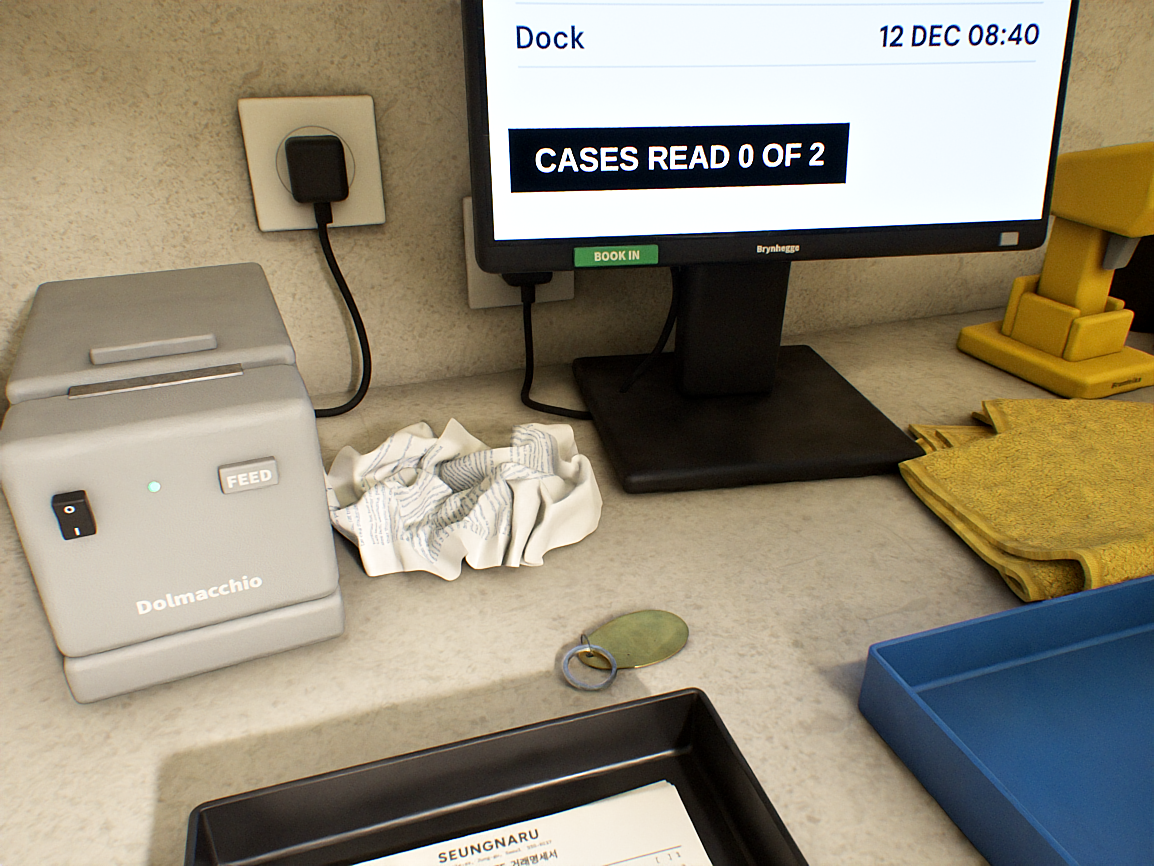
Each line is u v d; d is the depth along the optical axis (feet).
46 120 1.784
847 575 1.555
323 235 1.952
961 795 1.084
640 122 1.624
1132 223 1.997
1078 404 1.964
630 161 1.638
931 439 1.934
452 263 2.169
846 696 1.298
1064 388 2.175
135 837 1.091
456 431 1.833
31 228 1.859
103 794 1.147
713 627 1.430
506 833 1.064
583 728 1.118
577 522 1.618
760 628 1.429
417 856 1.037
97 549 1.161
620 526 1.687
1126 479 1.646
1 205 1.825
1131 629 1.411
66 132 1.803
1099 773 1.167
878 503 1.764
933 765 1.126
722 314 1.962
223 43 1.817
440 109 2.002
